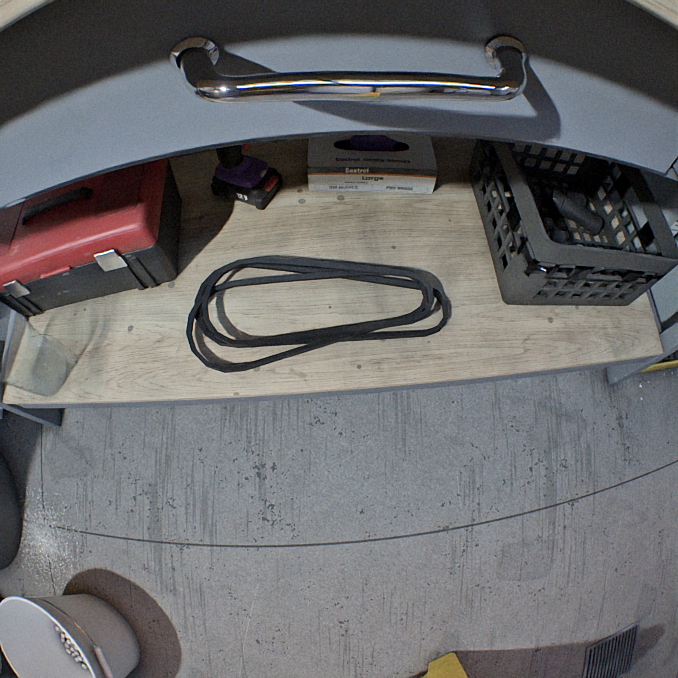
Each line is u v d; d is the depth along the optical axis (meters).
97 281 0.648
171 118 0.159
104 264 0.594
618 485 0.815
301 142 0.826
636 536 0.763
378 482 0.838
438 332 0.682
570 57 0.125
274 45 0.130
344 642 0.715
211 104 0.156
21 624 0.518
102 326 0.685
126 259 0.608
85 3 0.083
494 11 0.110
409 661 0.694
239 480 0.837
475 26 0.120
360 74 0.110
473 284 0.712
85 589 0.725
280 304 0.697
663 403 0.881
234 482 0.835
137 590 0.739
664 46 0.096
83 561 0.751
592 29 0.105
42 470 0.821
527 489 0.825
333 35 0.128
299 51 0.135
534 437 0.864
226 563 0.775
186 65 0.117
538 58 0.131
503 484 0.831
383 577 0.768
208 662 0.684
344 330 0.642
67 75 0.115
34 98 0.118
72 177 0.177
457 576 0.764
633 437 0.854
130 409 0.883
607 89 0.138
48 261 0.550
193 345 0.649
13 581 0.701
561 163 0.750
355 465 0.850
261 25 0.119
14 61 0.092
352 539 0.798
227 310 0.694
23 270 0.547
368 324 0.647
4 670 0.488
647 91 0.130
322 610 0.742
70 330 0.683
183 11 0.104
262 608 0.741
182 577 0.758
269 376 0.657
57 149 0.155
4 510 0.704
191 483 0.832
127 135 0.162
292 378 0.656
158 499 0.817
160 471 0.838
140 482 0.828
